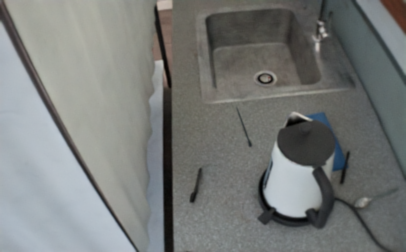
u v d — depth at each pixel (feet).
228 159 3.117
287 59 4.748
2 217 2.221
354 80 3.616
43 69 1.439
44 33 1.413
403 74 2.756
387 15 2.882
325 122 3.277
